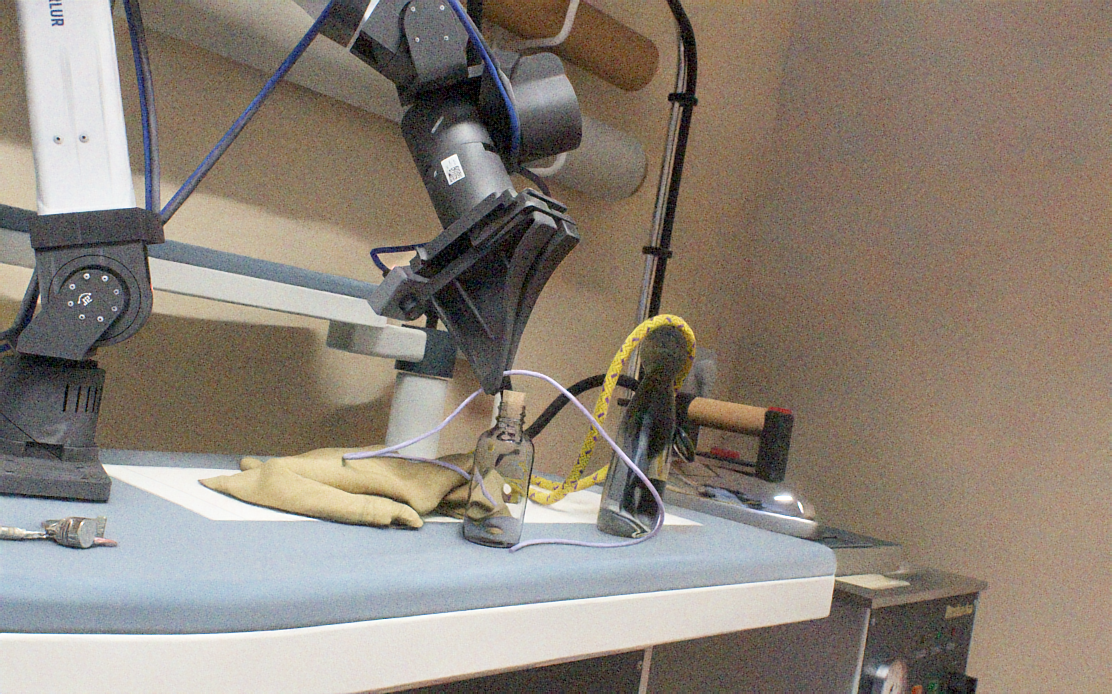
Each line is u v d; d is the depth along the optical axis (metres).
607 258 1.607
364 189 1.247
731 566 0.838
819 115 1.869
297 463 0.704
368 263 1.263
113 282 0.675
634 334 0.847
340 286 1.070
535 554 0.698
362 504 0.695
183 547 0.555
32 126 0.679
